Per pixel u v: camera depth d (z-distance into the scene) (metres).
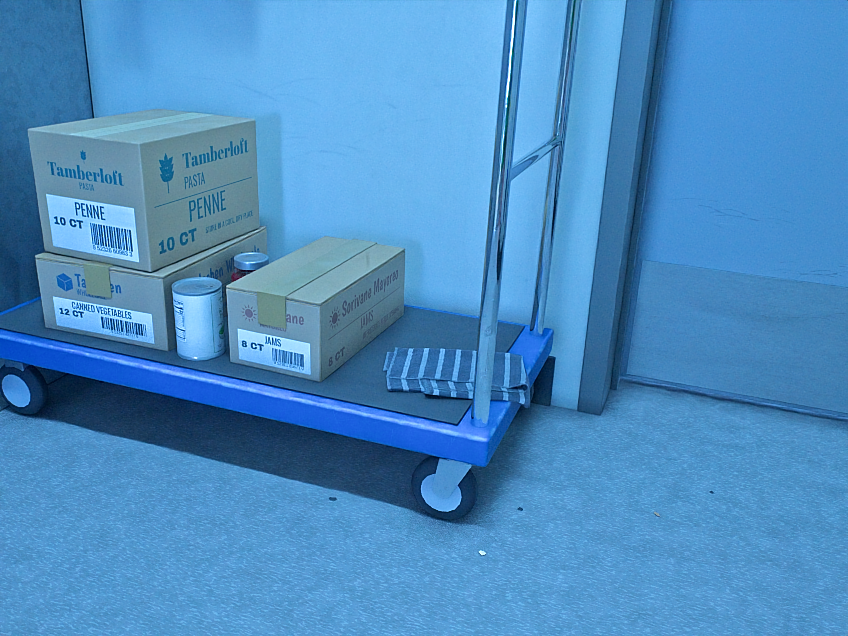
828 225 1.410
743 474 1.338
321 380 1.219
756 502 1.264
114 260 1.286
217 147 1.360
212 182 1.364
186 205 1.313
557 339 1.492
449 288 1.533
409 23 1.389
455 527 1.178
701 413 1.532
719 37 1.370
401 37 1.402
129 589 1.034
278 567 1.083
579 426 1.469
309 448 1.366
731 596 1.062
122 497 1.217
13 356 1.350
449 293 1.537
